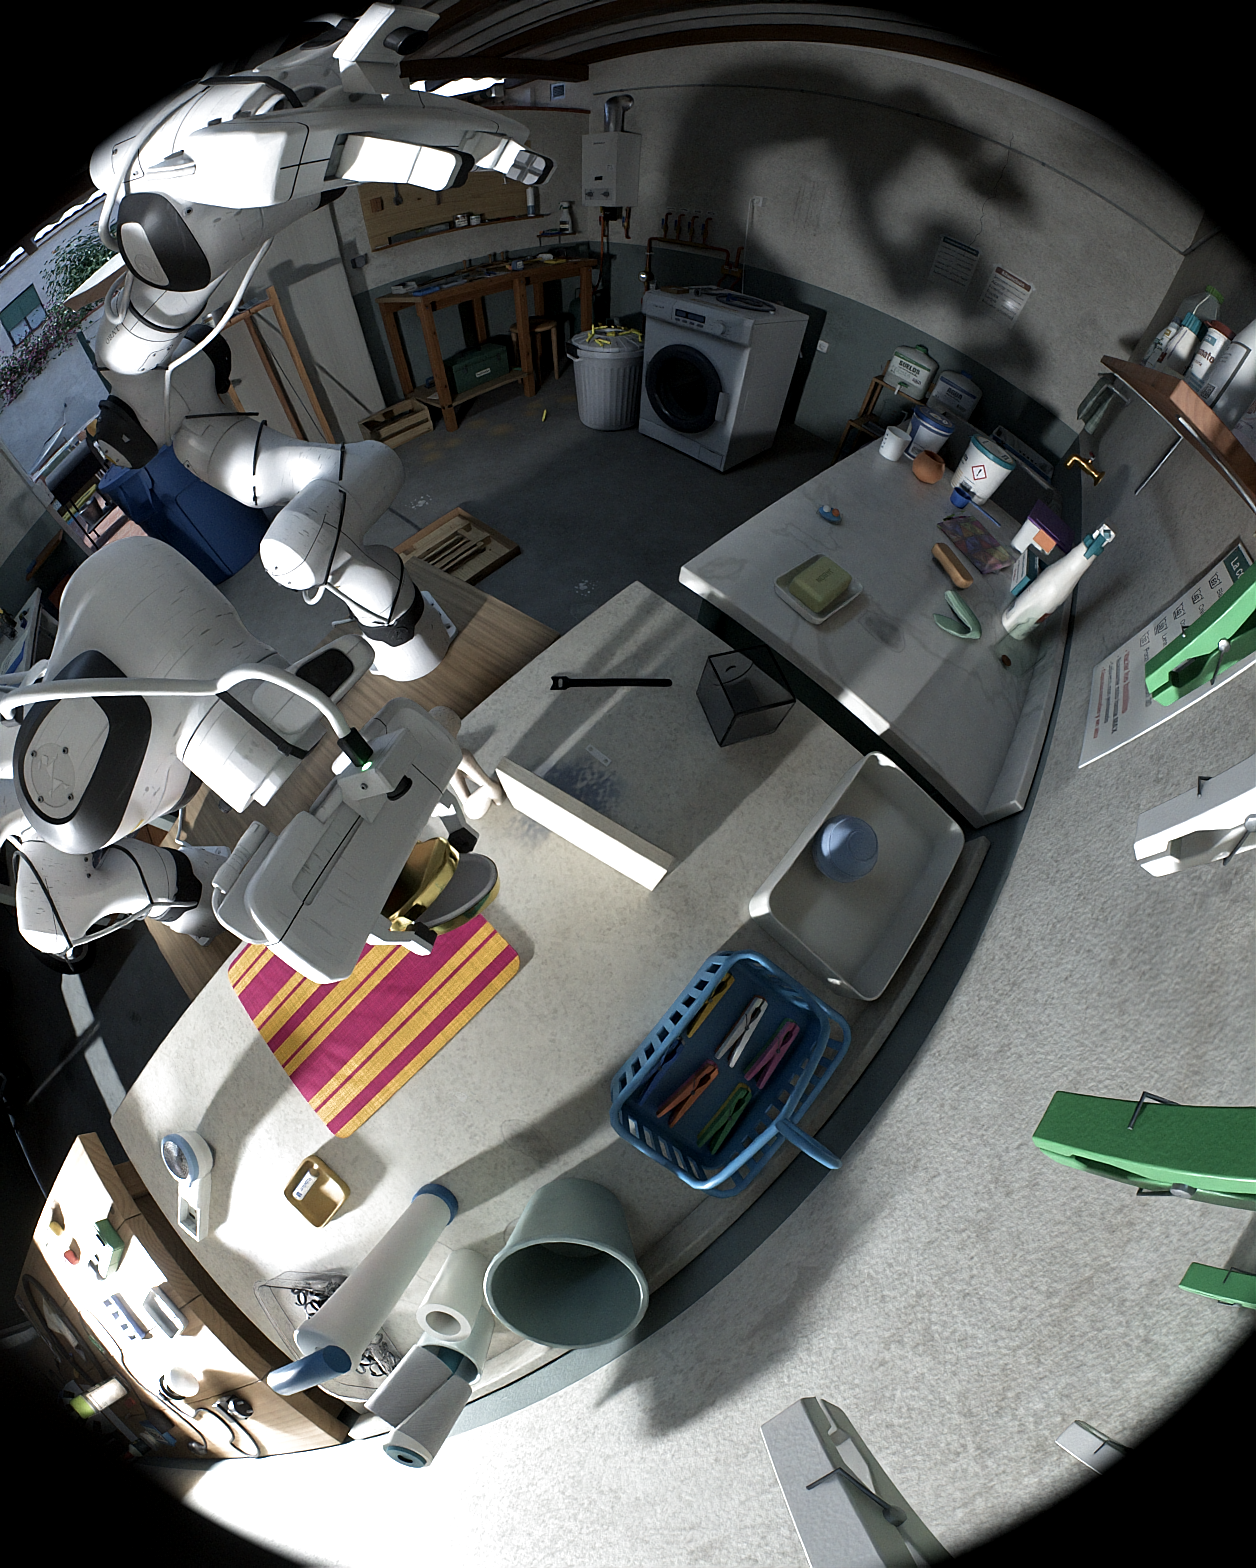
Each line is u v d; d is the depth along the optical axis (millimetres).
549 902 455
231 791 192
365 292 1354
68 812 123
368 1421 163
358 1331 133
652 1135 341
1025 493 1028
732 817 492
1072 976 214
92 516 1815
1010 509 1118
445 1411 136
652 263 1804
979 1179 164
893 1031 372
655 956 440
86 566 115
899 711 514
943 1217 162
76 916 293
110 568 124
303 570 430
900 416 1788
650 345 1576
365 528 491
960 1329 85
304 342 1346
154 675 152
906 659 544
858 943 444
